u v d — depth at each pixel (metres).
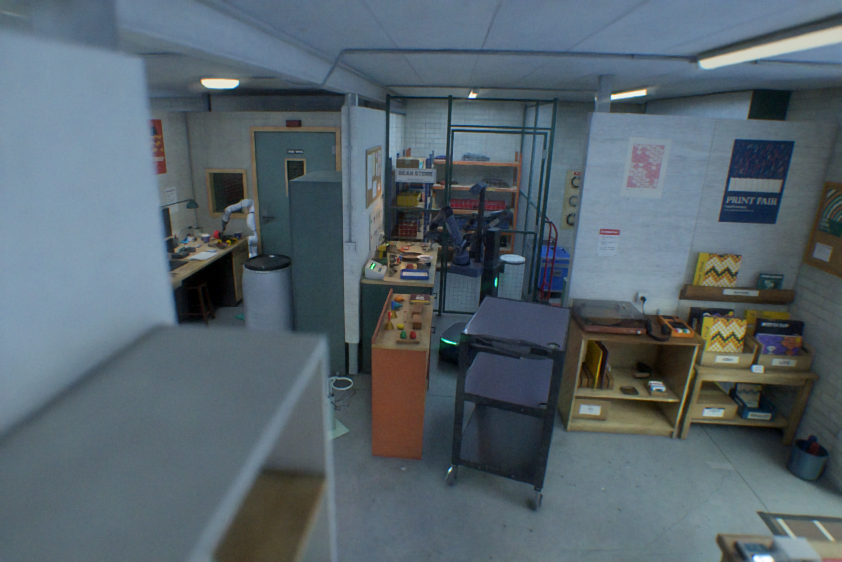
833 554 1.398
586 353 3.614
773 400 3.503
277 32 1.817
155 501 0.454
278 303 4.091
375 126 4.297
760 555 1.372
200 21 1.353
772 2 1.188
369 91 4.196
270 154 5.532
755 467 3.040
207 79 3.732
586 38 1.855
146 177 0.803
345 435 3.361
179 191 5.488
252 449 0.535
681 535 2.522
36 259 0.585
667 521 2.618
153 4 1.130
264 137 5.476
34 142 0.570
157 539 0.411
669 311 3.535
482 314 2.873
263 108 7.035
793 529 2.536
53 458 0.506
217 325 5.100
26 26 1.676
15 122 0.541
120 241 0.746
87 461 0.504
